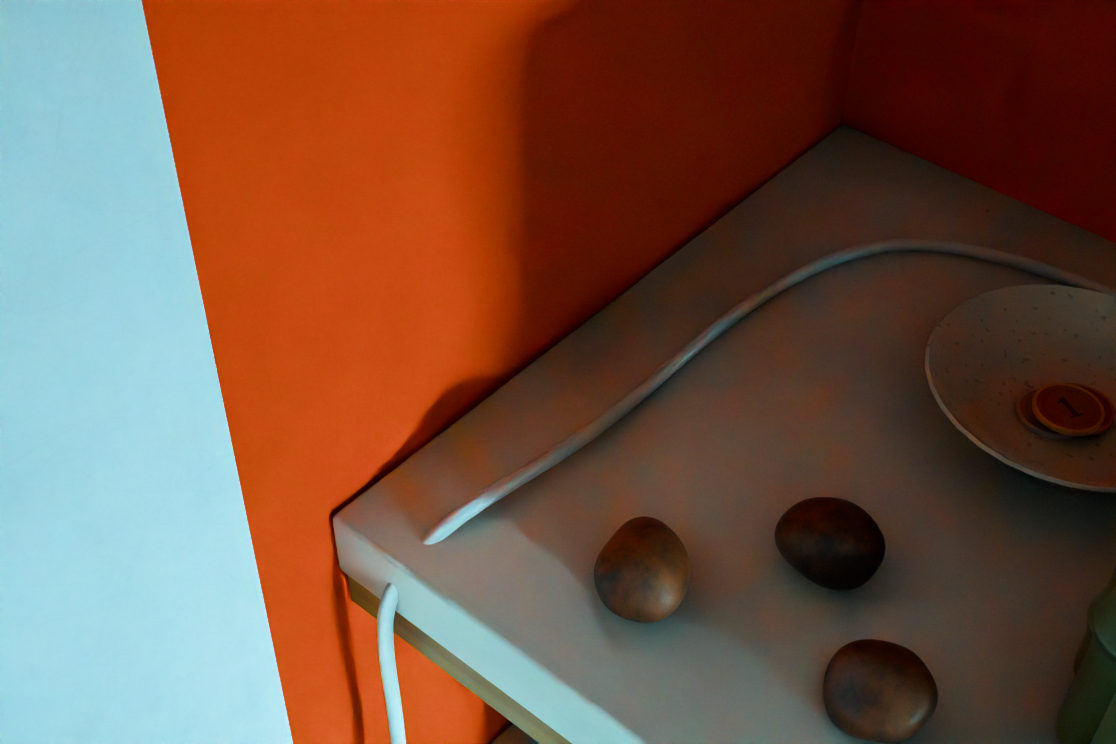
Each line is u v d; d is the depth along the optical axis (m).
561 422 0.508
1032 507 0.482
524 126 0.460
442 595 0.451
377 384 0.463
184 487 0.412
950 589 0.456
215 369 0.399
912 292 0.563
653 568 0.432
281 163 0.381
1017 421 0.504
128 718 0.443
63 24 0.309
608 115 0.496
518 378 0.524
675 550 0.439
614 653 0.436
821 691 0.427
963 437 0.505
